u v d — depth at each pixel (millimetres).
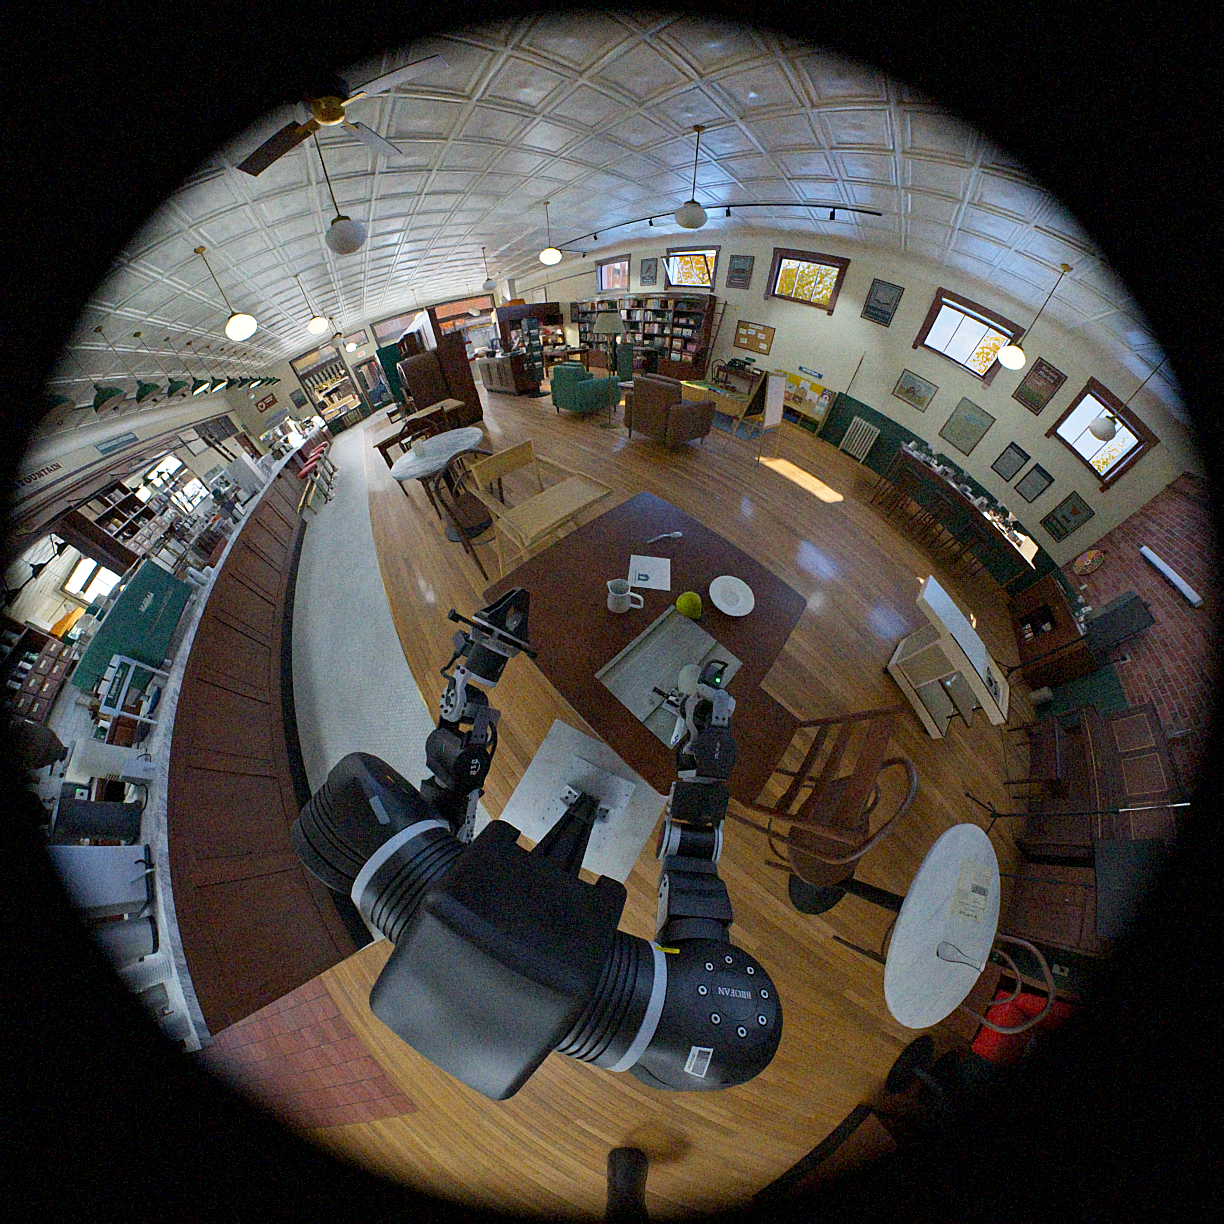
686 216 819
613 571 797
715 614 722
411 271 2119
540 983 51
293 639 1454
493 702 1313
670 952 96
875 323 1562
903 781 937
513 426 3268
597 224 1850
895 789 925
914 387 1776
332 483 3092
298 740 1032
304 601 1674
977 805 669
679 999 60
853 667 1375
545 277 4455
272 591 1381
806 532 2045
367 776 129
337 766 126
